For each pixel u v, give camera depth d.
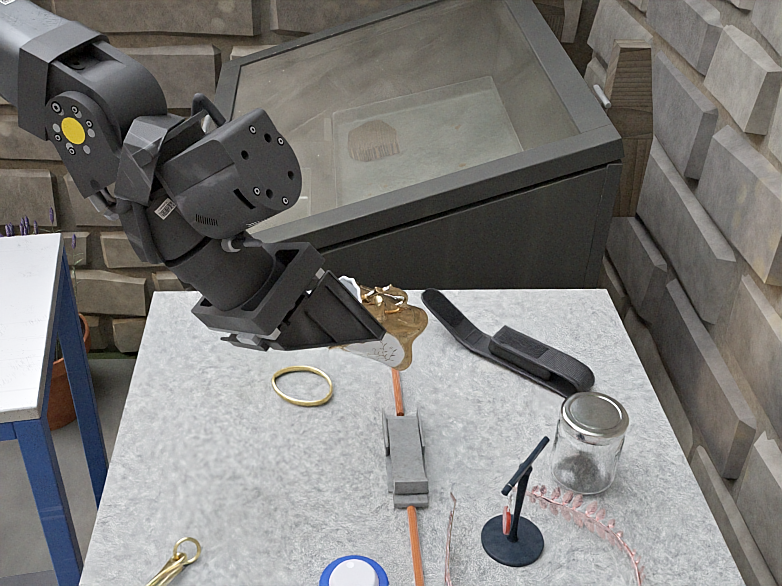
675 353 1.371
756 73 1.111
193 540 0.665
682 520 0.725
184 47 1.774
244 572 0.664
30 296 0.938
